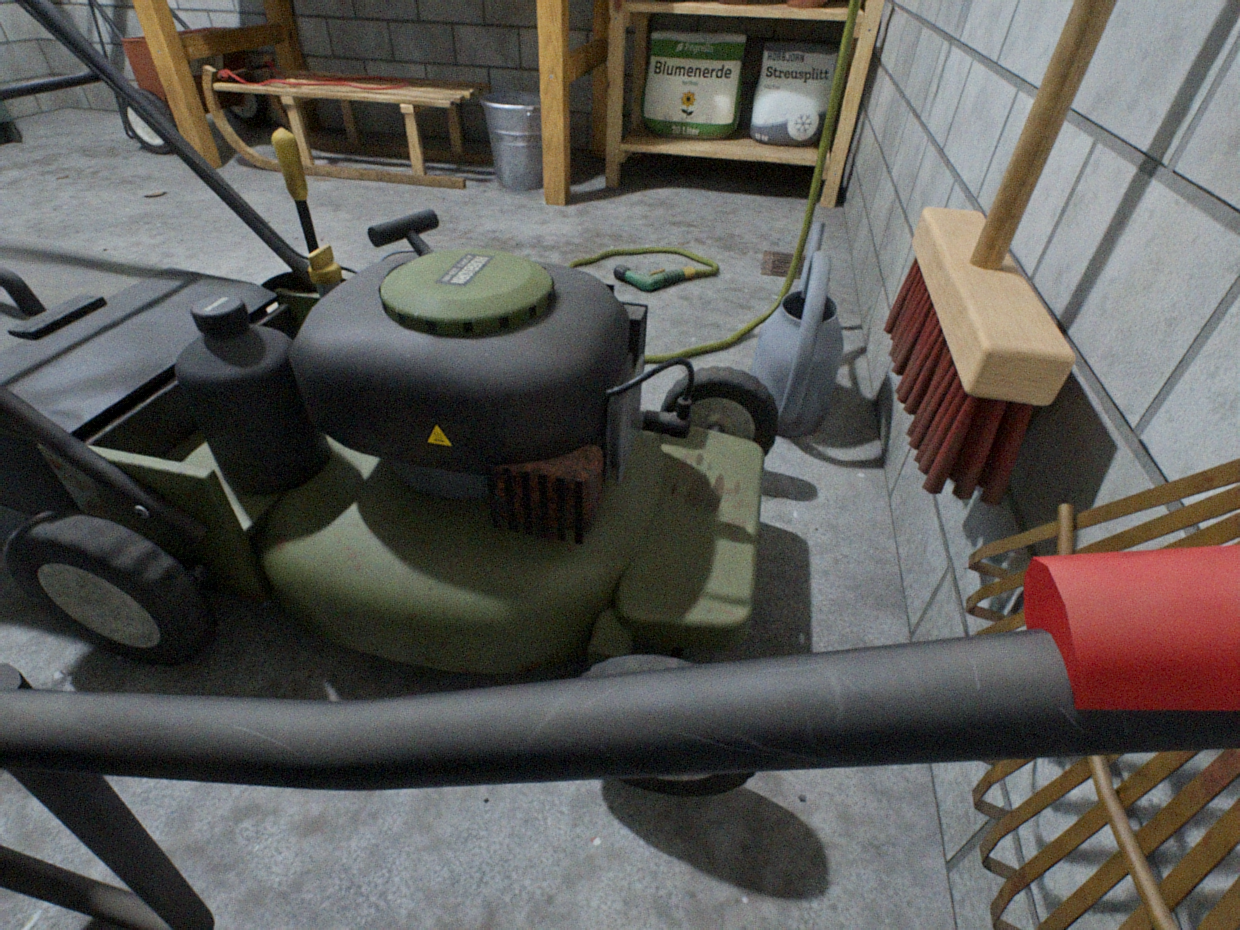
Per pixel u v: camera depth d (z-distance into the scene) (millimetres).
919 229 631
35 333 719
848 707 138
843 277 1550
